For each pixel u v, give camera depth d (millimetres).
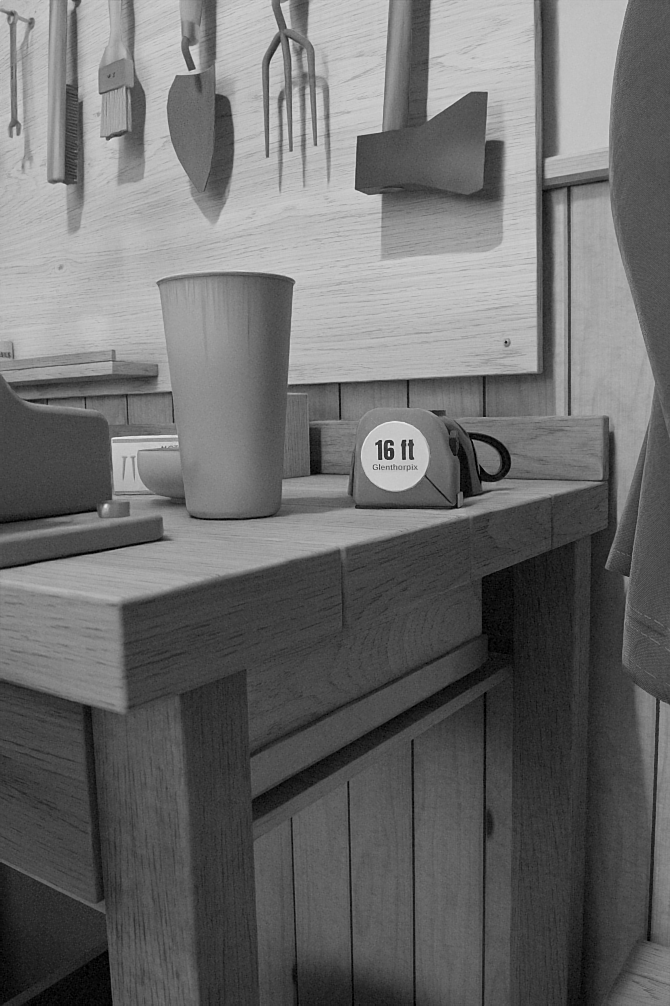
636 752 798
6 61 1177
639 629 586
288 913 1081
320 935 1053
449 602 695
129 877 380
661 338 535
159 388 1064
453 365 827
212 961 371
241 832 384
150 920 375
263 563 376
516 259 779
